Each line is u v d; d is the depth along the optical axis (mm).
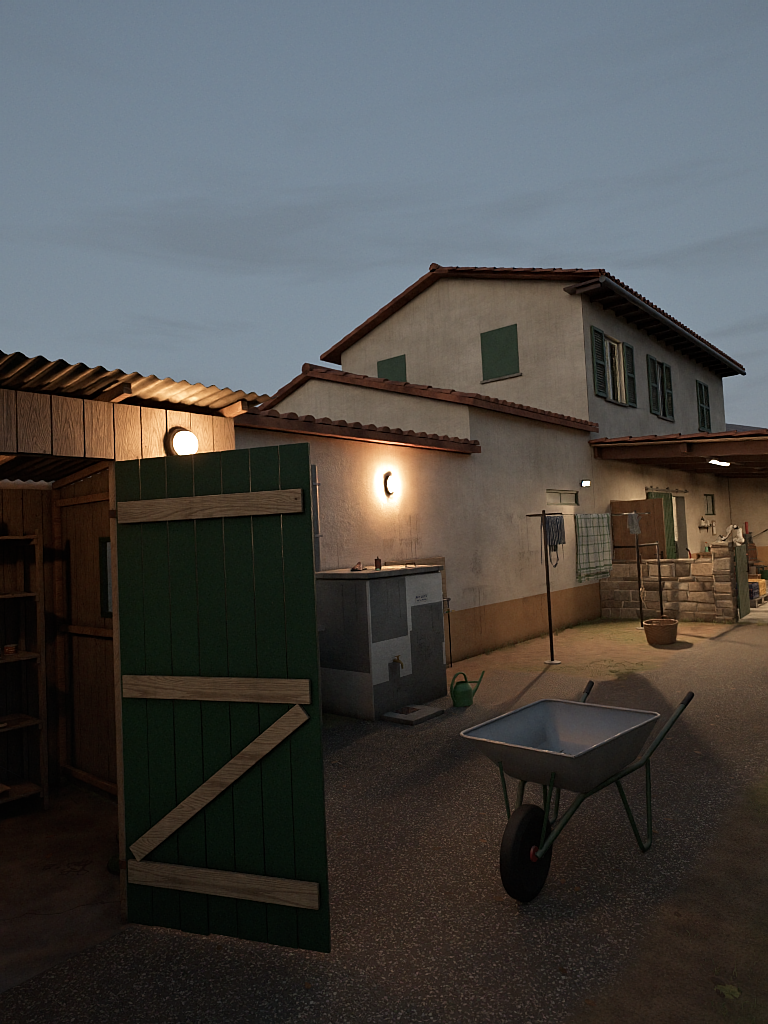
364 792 4123
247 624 2619
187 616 2705
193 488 2718
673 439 10859
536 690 6548
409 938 2603
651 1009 2160
